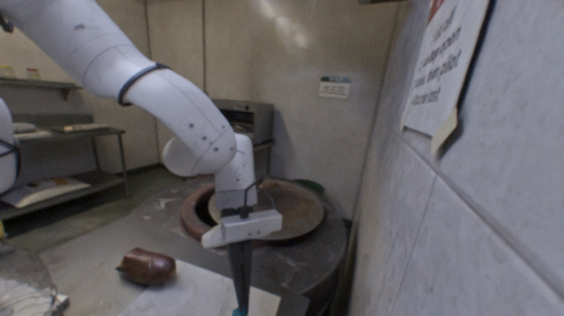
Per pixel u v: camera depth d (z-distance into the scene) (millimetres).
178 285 465
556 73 67
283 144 2386
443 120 146
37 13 201
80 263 501
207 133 253
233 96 2541
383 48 1760
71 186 2025
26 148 2084
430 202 152
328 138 2140
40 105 2115
